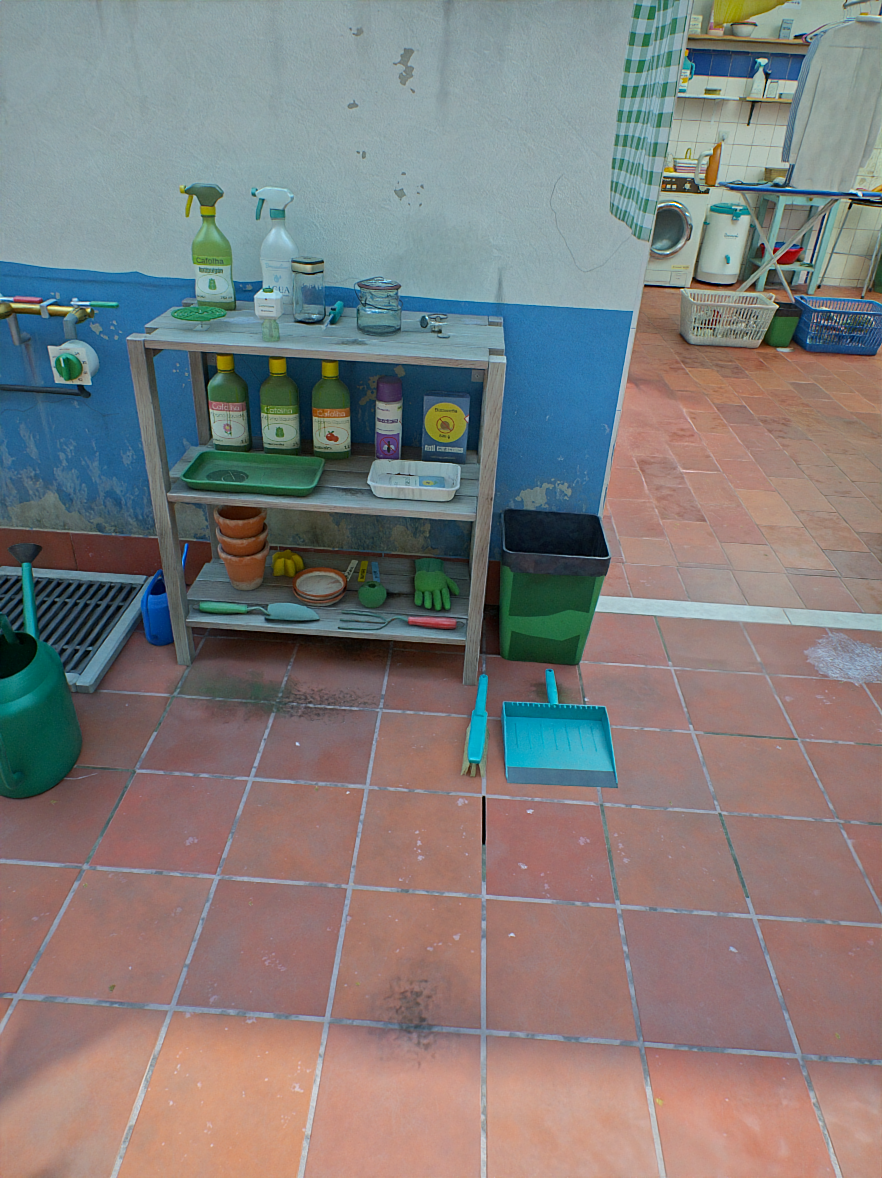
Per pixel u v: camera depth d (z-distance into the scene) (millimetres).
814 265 6524
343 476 1870
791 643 2212
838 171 4440
